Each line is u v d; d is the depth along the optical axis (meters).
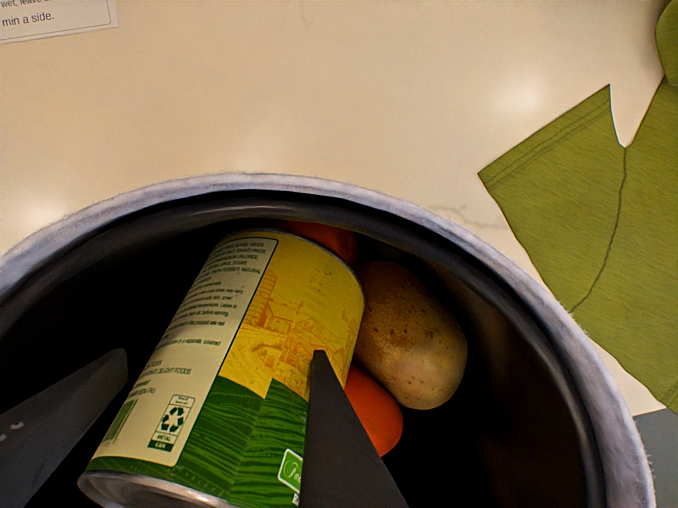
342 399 0.126
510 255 0.401
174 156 0.389
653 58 0.384
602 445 0.146
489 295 0.135
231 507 0.127
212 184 0.120
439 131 0.389
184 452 0.132
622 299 0.404
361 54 0.381
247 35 0.379
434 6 0.378
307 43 0.380
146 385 0.154
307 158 0.390
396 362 0.226
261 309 0.167
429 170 0.392
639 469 0.129
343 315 0.187
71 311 0.172
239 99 0.384
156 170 0.390
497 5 0.378
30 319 0.143
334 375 0.141
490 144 0.390
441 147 0.390
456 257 0.134
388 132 0.388
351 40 0.380
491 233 0.399
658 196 0.394
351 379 0.226
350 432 0.111
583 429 0.140
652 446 1.402
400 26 0.379
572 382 0.139
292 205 0.132
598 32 0.381
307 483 0.093
